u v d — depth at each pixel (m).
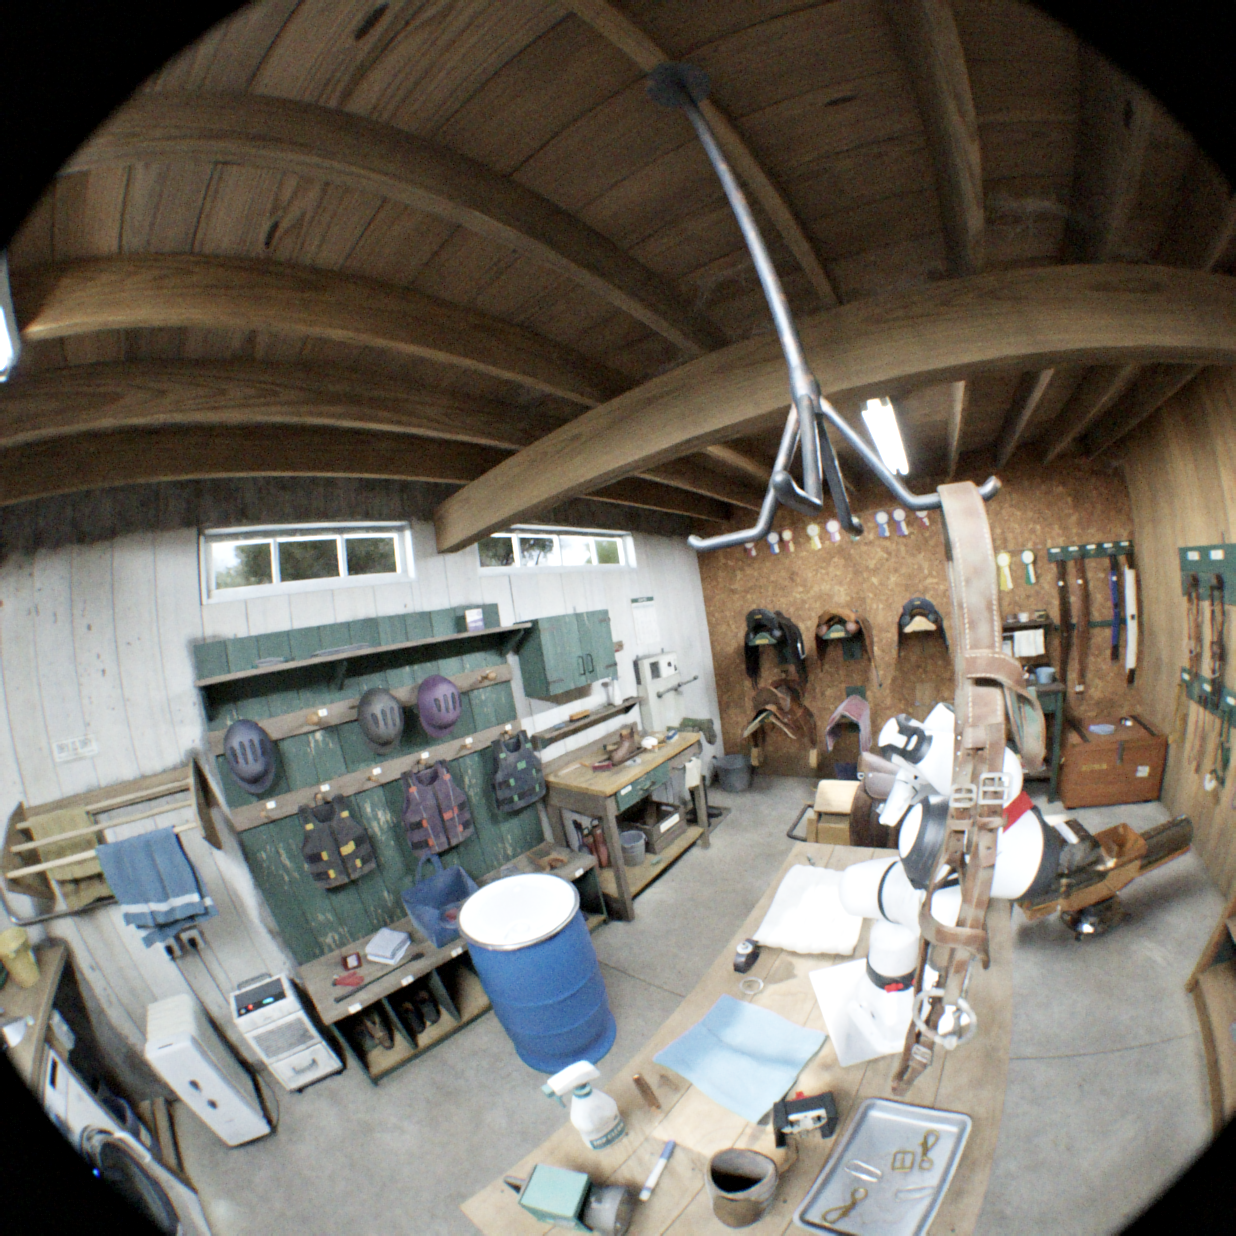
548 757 2.561
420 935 1.563
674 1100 0.558
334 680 1.604
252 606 1.337
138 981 0.595
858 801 1.458
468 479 1.794
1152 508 1.508
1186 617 1.273
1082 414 1.334
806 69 0.263
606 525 3.143
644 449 1.256
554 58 0.251
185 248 0.291
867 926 0.944
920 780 0.822
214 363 0.648
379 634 1.792
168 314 0.327
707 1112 0.518
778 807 3.361
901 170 0.468
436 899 1.759
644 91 0.345
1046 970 1.025
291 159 0.210
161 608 1.012
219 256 0.369
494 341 0.975
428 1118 0.919
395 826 1.749
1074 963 0.962
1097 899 1.075
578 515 2.917
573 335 1.148
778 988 0.818
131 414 0.481
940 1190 0.199
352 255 0.579
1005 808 0.379
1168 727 1.497
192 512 1.103
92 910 0.539
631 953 1.967
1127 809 1.642
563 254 0.630
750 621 3.393
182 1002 0.670
